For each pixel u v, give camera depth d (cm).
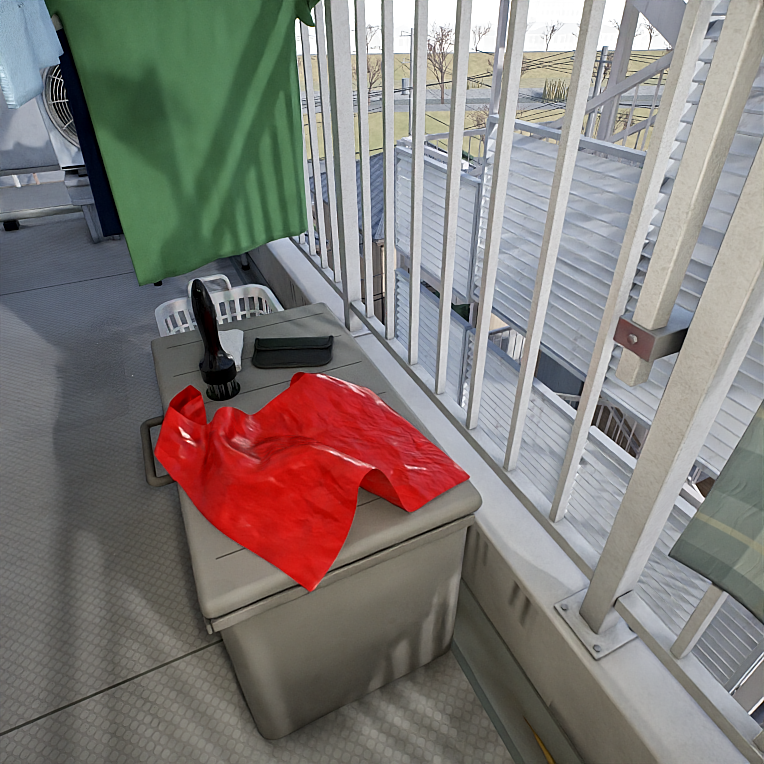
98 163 111.5
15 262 236.4
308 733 81.9
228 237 111.0
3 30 26.0
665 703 67.2
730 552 48.5
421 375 110.3
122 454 133.7
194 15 88.9
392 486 60.8
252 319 104.4
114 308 199.1
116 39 81.0
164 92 89.9
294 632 65.0
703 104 39.2
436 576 73.1
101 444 136.8
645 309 48.8
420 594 73.9
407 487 66.9
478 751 79.7
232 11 94.0
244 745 80.6
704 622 57.0
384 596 69.8
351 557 60.3
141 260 98.0
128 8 80.7
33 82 29.1
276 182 115.6
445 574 73.9
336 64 106.4
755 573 47.2
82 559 108.2
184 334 99.8
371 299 128.3
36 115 325.3
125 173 89.8
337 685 77.7
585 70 53.0
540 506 81.2
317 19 111.4
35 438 139.0
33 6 35.8
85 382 159.7
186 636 94.7
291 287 178.2
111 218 118.1
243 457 64.9
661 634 64.5
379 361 132.7
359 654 75.5
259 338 95.8
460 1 67.0
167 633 95.2
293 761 78.9
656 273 46.7
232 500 62.6
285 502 62.2
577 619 75.9
